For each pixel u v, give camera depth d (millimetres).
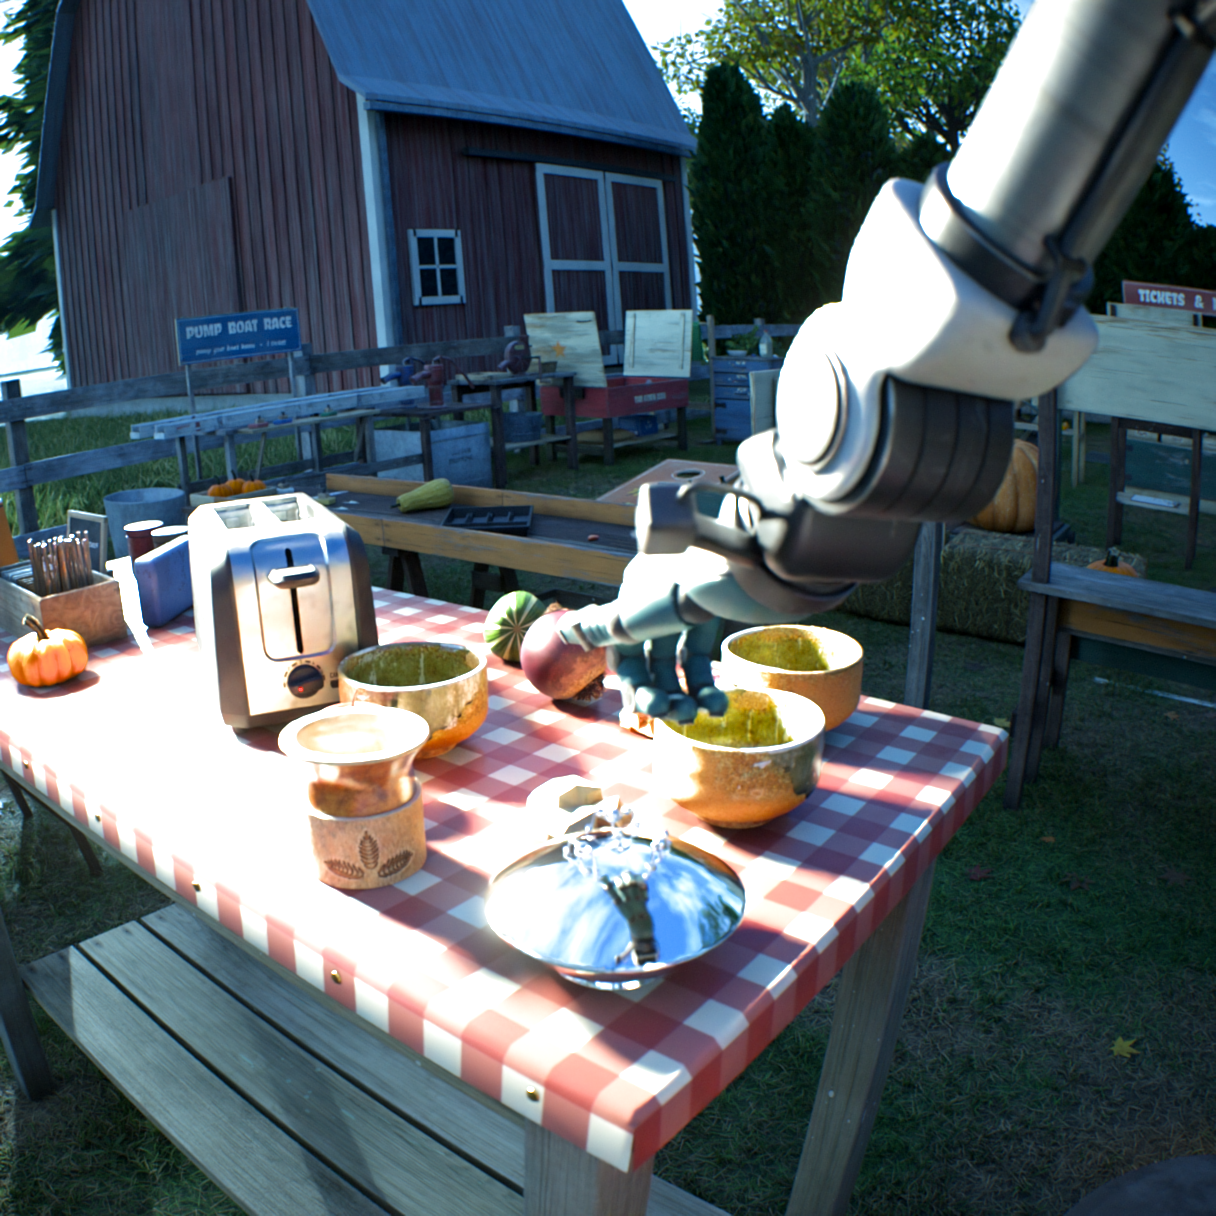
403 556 3839
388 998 576
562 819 688
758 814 667
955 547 3626
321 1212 1148
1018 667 3268
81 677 1153
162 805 821
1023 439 7092
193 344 6283
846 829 678
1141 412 1861
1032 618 2191
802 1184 974
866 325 290
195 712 1019
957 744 781
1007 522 4610
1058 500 4957
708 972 547
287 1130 1317
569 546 3148
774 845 672
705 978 543
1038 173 212
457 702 833
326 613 926
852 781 746
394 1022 577
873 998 866
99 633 1269
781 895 612
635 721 873
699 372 10609
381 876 675
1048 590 2127
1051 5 182
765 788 658
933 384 284
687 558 437
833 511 327
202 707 1031
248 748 922
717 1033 495
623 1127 450
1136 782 2318
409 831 679
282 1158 1248
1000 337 247
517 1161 1209
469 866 694
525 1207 587
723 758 660
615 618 485
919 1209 1229
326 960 618
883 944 848
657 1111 456
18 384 5979
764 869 644
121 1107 1677
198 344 6306
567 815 690
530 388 8163
